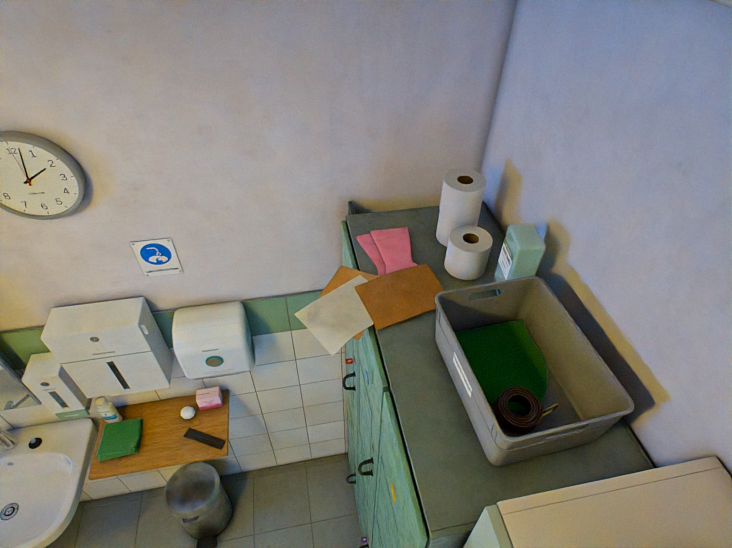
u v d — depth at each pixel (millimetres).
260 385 2064
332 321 1096
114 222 1354
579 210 1003
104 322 1479
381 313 1112
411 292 1149
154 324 1637
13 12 963
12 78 1046
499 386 969
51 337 1437
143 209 1343
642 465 866
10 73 1039
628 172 846
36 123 1123
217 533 2359
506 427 902
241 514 2465
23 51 1014
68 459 1842
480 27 1171
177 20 1031
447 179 1200
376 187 1450
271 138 1268
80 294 1516
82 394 1744
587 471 856
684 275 752
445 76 1243
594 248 969
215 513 2234
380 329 1088
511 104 1237
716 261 691
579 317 1053
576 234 1025
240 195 1374
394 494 1009
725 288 682
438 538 774
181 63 1093
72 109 1117
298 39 1107
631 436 907
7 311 1505
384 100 1256
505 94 1262
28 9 964
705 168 690
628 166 844
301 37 1105
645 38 770
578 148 980
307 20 1082
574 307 1067
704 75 673
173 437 1869
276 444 2475
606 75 871
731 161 649
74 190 1234
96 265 1448
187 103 1160
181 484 2169
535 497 676
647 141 793
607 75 868
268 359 1943
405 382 986
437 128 1348
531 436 755
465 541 823
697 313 736
